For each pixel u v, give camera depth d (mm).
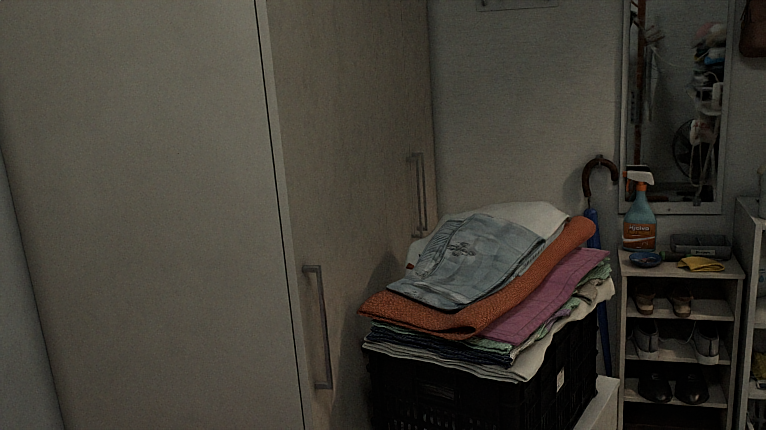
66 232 1395
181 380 1433
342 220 1553
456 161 2558
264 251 1299
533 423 1500
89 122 1309
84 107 1302
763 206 2112
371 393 1597
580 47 2342
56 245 1411
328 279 1468
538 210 1704
